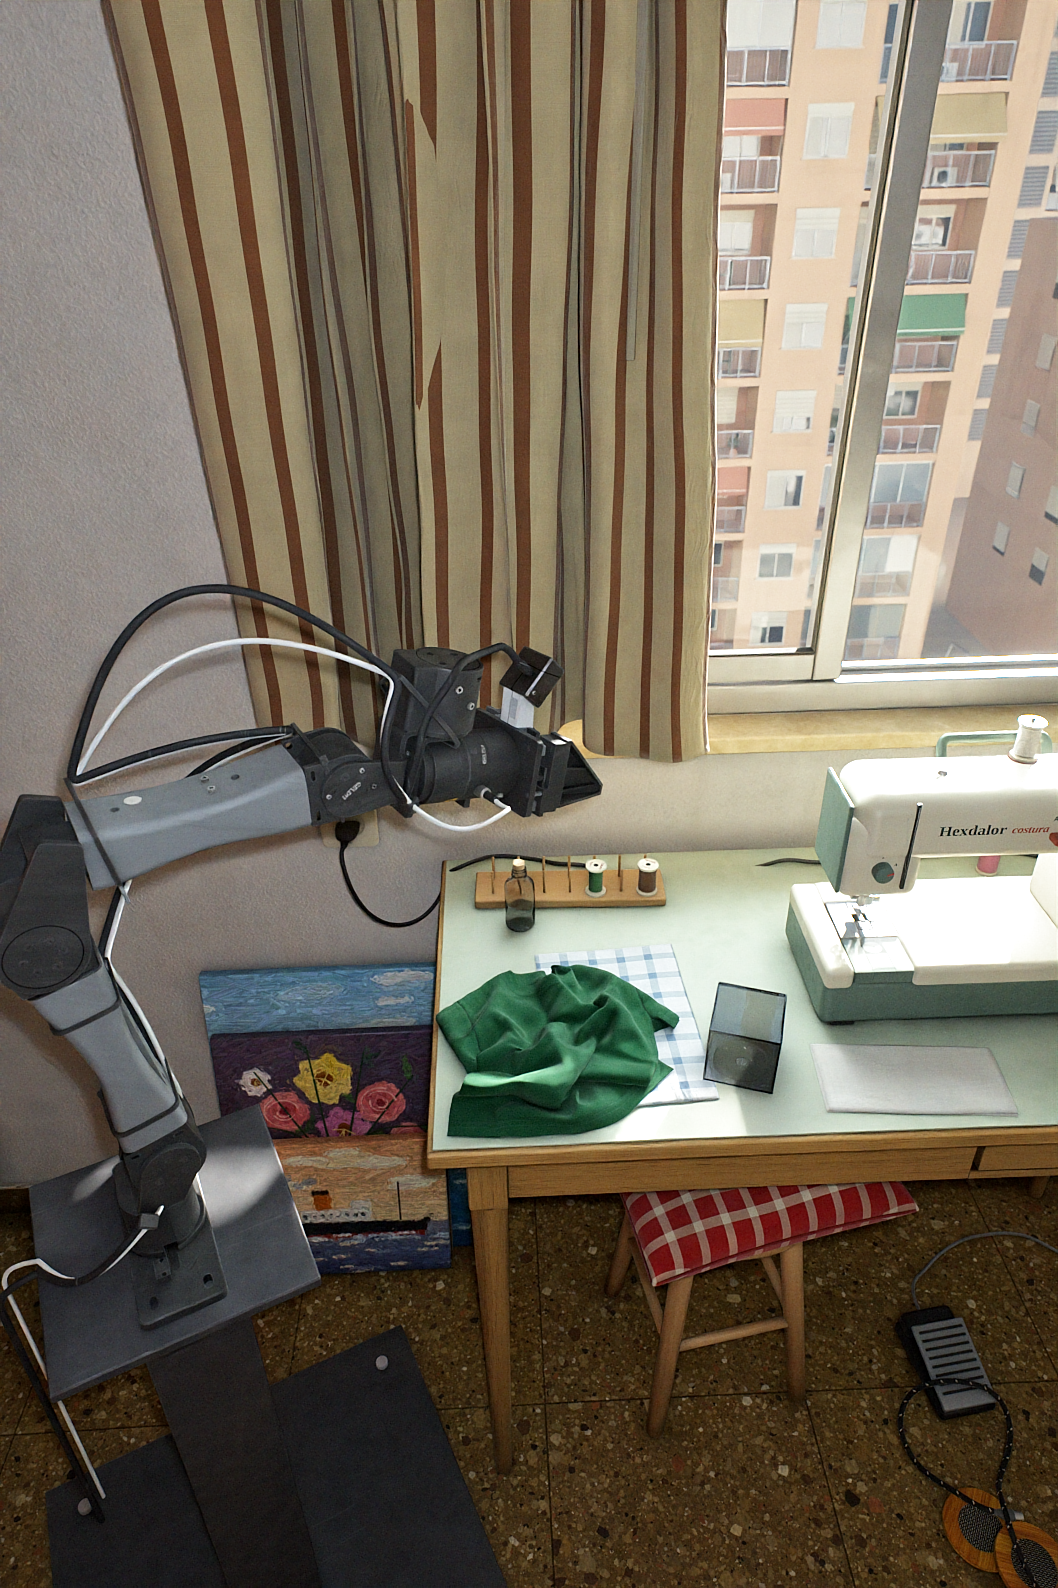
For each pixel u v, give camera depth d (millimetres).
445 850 1524
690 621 1168
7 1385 1643
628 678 1238
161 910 1561
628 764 1458
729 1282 1768
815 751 1460
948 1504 1474
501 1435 1457
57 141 1043
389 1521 1461
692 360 1020
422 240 941
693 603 1158
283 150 972
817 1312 1721
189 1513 1475
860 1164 1174
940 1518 1468
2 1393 1633
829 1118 1100
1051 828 1112
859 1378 1631
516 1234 1850
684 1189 1185
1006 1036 1198
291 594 1124
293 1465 1524
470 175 948
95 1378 875
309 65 936
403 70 870
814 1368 1644
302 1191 1722
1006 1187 1921
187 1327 908
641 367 1059
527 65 921
